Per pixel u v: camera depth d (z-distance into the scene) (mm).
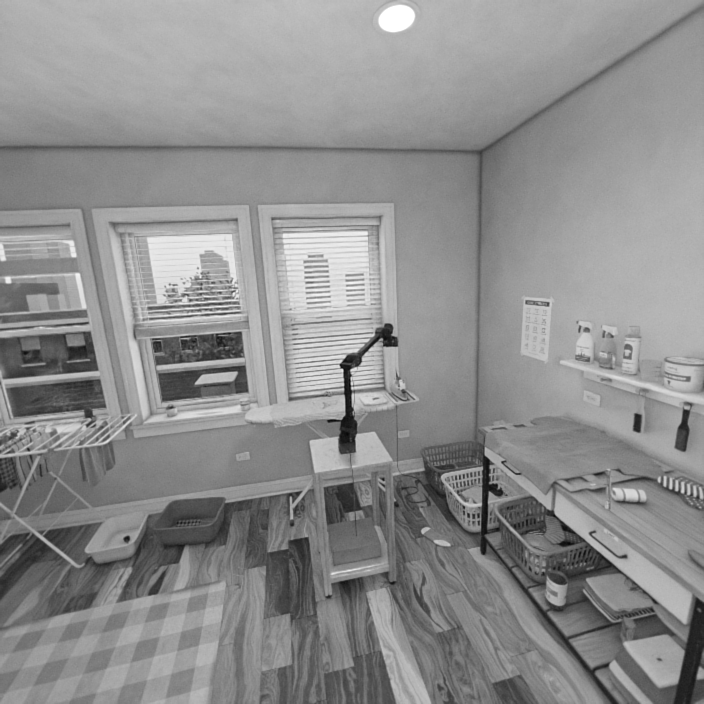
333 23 1346
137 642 1806
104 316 2552
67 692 1579
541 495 1642
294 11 1273
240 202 2591
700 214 1409
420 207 2864
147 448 2793
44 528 2726
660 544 1153
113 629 1883
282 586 2119
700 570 1042
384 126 2307
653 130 1553
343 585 2105
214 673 1645
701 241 1416
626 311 1769
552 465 1640
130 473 2803
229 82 1703
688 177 1438
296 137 2406
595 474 1576
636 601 1624
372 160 2720
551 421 2118
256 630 1850
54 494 2715
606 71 1741
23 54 1393
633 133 1643
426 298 3023
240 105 1930
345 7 1267
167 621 1919
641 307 1691
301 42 1445
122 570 2296
